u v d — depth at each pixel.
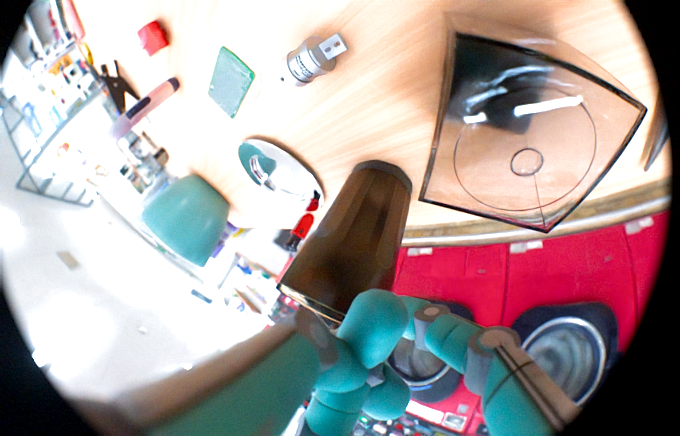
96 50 0.317
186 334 2.225
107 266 1.980
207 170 0.513
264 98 0.204
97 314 0.999
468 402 0.531
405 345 1.448
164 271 4.292
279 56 0.156
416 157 0.174
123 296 1.749
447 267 1.333
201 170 0.548
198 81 0.229
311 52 0.113
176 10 0.145
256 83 0.192
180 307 3.041
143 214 0.457
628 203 0.334
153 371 0.994
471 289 1.071
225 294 4.155
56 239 1.107
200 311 3.623
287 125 0.222
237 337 2.465
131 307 1.701
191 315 3.070
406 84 0.129
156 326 1.808
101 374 0.463
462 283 1.153
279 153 0.255
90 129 1.903
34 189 1.040
